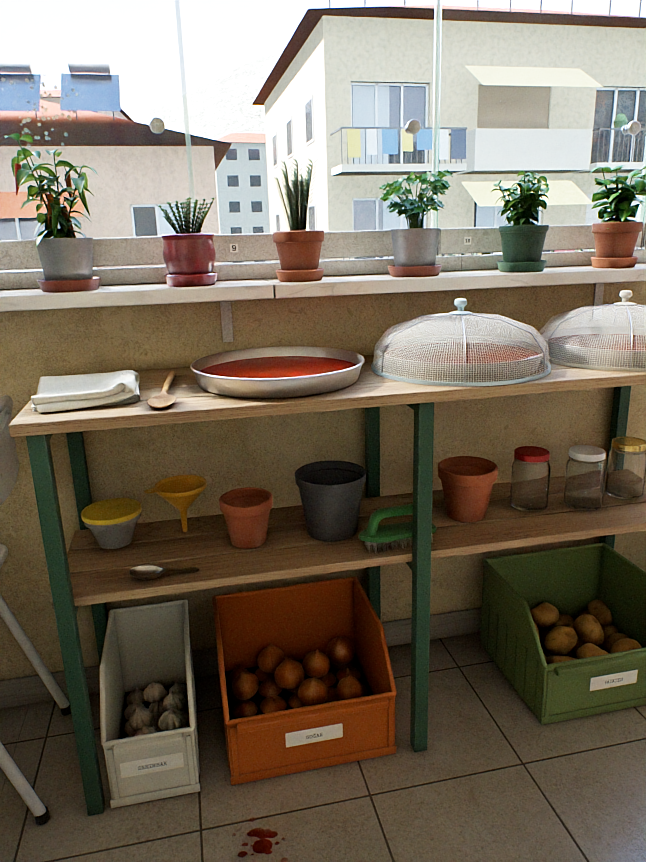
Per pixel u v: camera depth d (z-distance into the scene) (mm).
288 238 1350
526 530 1402
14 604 1533
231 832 1241
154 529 1458
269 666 1555
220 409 1108
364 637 1580
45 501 1099
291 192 1355
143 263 1444
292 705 1501
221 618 1592
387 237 1544
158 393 1221
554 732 1465
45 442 1073
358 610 1617
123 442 1485
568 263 1656
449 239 1578
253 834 1235
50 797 1331
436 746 1434
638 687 1523
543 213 1480
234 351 1417
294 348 1449
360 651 1635
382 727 1393
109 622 1476
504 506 1527
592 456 1451
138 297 1294
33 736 1496
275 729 1335
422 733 1408
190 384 1289
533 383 1223
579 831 1223
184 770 1315
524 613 1520
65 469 1474
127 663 1570
